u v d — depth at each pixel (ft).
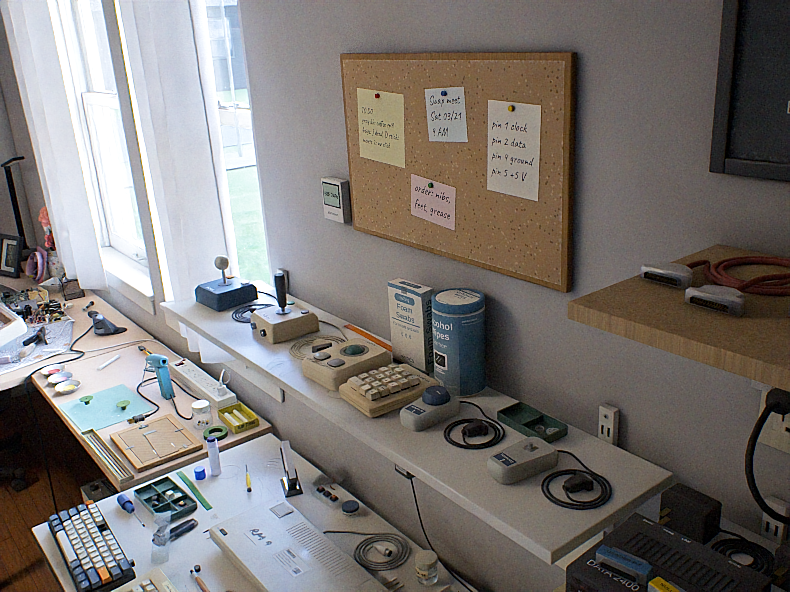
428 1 3.774
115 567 4.769
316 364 4.195
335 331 4.933
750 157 2.656
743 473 3.033
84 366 7.965
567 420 3.748
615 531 2.662
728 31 2.580
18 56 9.226
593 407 3.588
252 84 5.410
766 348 1.976
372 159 4.397
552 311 3.640
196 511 5.446
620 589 2.396
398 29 4.007
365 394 3.878
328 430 5.848
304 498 5.521
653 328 2.144
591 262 3.375
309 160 5.057
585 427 3.663
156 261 8.039
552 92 3.240
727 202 2.795
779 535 2.916
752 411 2.932
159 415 6.848
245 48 5.358
